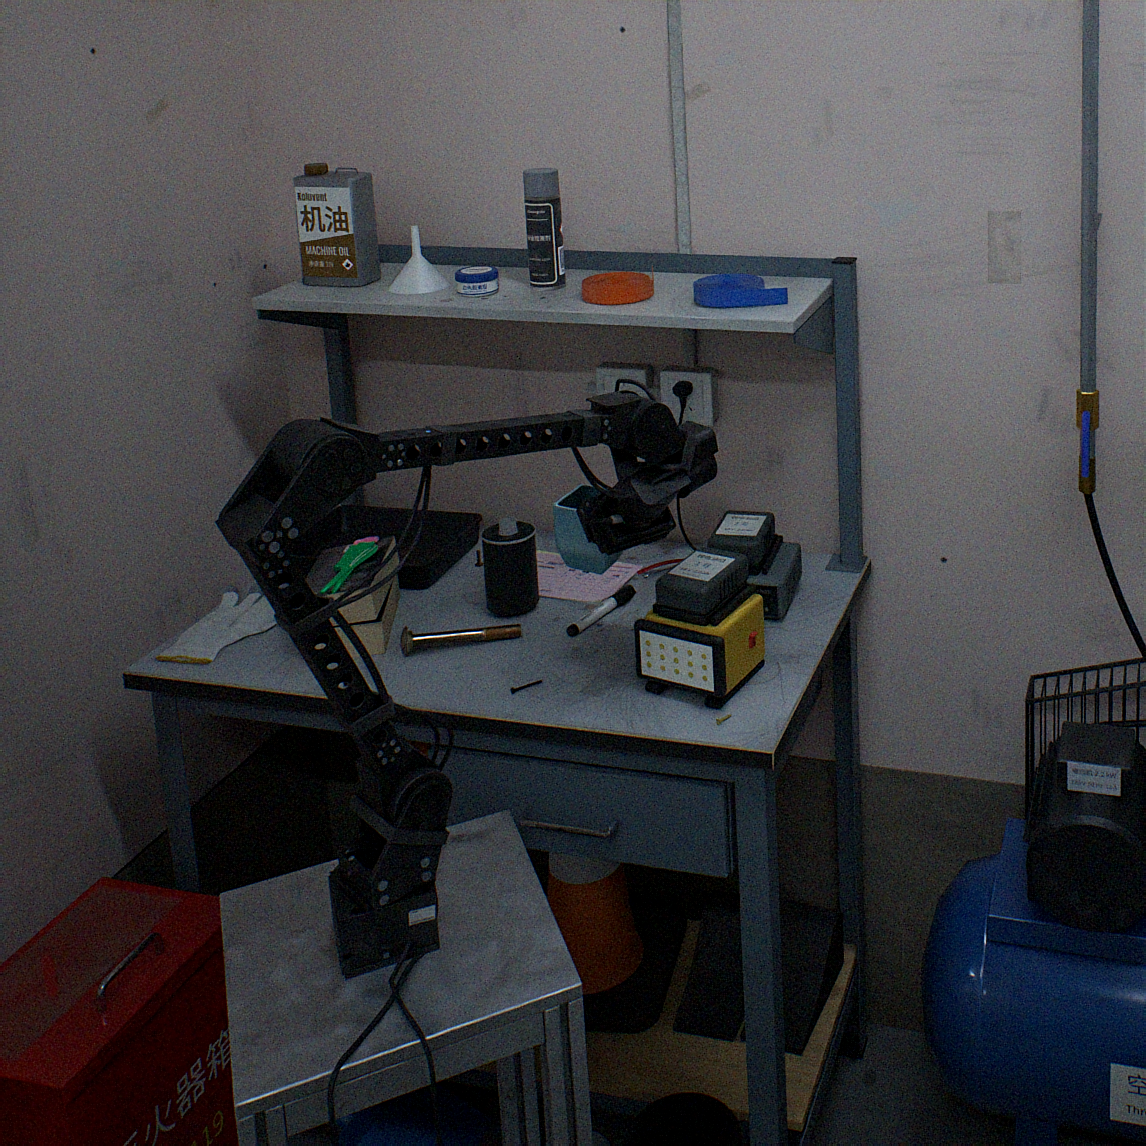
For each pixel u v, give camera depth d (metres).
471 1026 1.346
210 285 2.206
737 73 2.097
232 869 2.286
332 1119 1.261
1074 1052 1.821
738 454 2.213
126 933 1.829
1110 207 1.995
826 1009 2.138
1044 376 2.065
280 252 2.356
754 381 2.183
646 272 2.163
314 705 1.816
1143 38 1.941
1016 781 2.198
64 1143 1.603
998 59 1.996
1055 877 1.813
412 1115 2.180
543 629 1.970
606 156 2.175
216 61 2.210
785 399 2.176
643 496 1.621
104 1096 1.650
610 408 1.596
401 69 2.235
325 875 1.565
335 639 1.365
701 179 2.143
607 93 2.155
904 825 2.258
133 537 2.054
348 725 1.390
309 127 2.297
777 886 1.761
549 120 2.188
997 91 2.005
